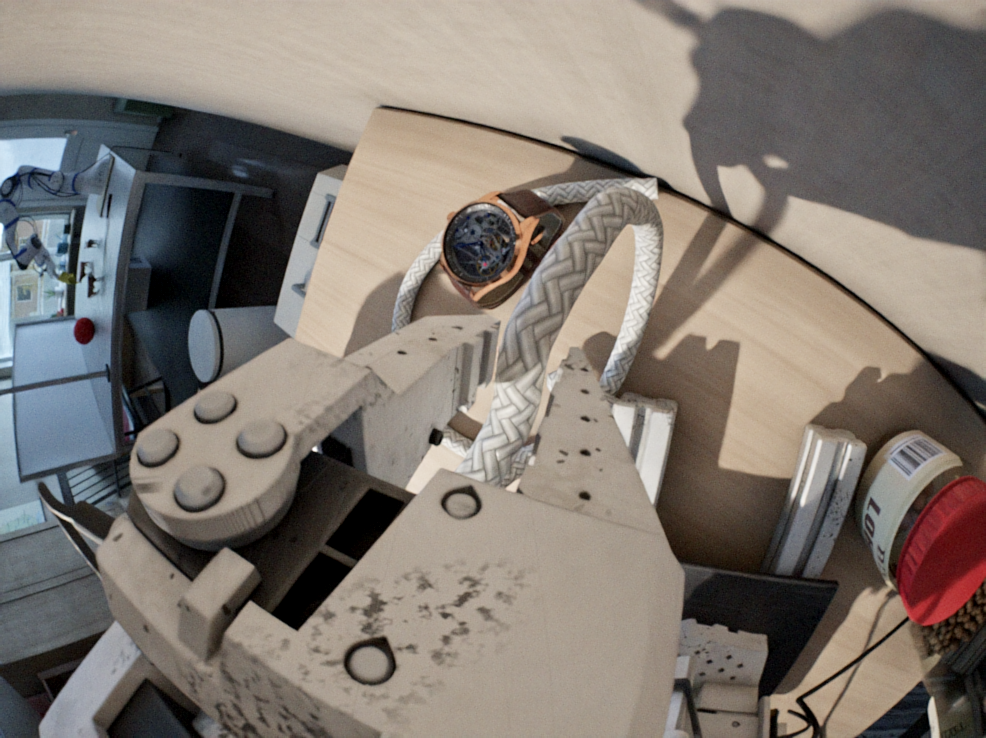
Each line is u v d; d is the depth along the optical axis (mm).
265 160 1649
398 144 268
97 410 1526
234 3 93
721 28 51
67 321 1885
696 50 65
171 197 1787
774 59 51
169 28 114
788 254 172
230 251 1840
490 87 159
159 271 1905
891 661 133
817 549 150
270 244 1660
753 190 131
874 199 71
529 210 184
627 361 203
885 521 112
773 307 179
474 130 241
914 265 80
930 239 60
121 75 244
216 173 1896
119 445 1392
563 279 89
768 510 188
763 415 187
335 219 303
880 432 153
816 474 150
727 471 199
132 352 2923
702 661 162
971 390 107
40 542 1075
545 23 83
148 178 1053
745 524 195
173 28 115
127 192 1019
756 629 161
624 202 100
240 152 1760
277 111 494
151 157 2582
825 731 154
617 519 53
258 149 1675
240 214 1774
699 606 177
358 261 296
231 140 1807
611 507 55
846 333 160
